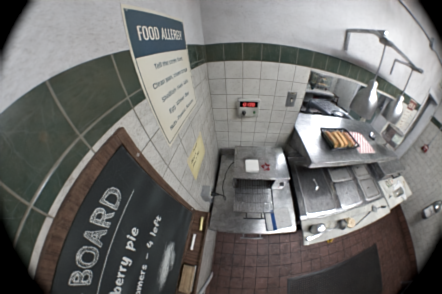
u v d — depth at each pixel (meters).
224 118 0.870
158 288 0.137
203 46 0.526
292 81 0.608
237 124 0.894
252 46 0.515
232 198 0.813
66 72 0.052
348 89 2.359
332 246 0.811
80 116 0.083
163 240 0.229
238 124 0.892
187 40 0.348
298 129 0.793
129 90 0.165
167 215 0.271
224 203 0.787
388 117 0.340
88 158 0.096
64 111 0.060
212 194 0.628
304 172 0.904
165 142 0.298
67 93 0.060
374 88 0.288
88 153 0.097
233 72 0.633
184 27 0.305
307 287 0.514
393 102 0.290
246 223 0.665
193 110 0.487
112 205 0.119
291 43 0.460
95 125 0.108
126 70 0.148
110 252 0.083
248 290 0.656
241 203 0.778
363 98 0.348
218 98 0.764
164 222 0.251
